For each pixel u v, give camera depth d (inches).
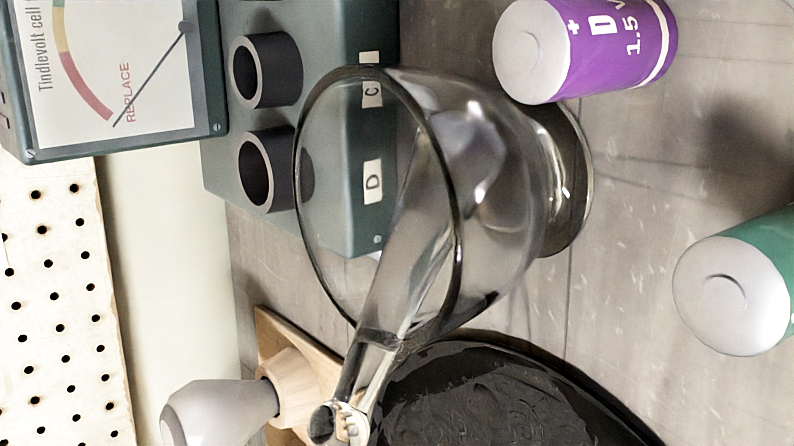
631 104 11.19
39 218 20.37
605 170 11.83
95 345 22.26
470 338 15.12
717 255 7.98
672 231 11.10
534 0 9.23
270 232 21.92
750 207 10.05
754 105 9.72
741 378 10.70
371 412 19.43
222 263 24.96
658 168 11.06
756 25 9.48
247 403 19.94
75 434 22.57
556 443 13.98
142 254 23.13
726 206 10.33
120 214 22.38
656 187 11.15
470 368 15.58
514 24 9.56
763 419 10.57
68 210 20.80
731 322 8.01
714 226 10.53
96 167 21.60
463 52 13.83
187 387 19.71
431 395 16.94
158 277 23.65
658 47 10.10
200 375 25.51
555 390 13.70
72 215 20.90
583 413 13.25
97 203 21.25
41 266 20.72
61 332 21.53
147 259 23.27
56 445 22.28
